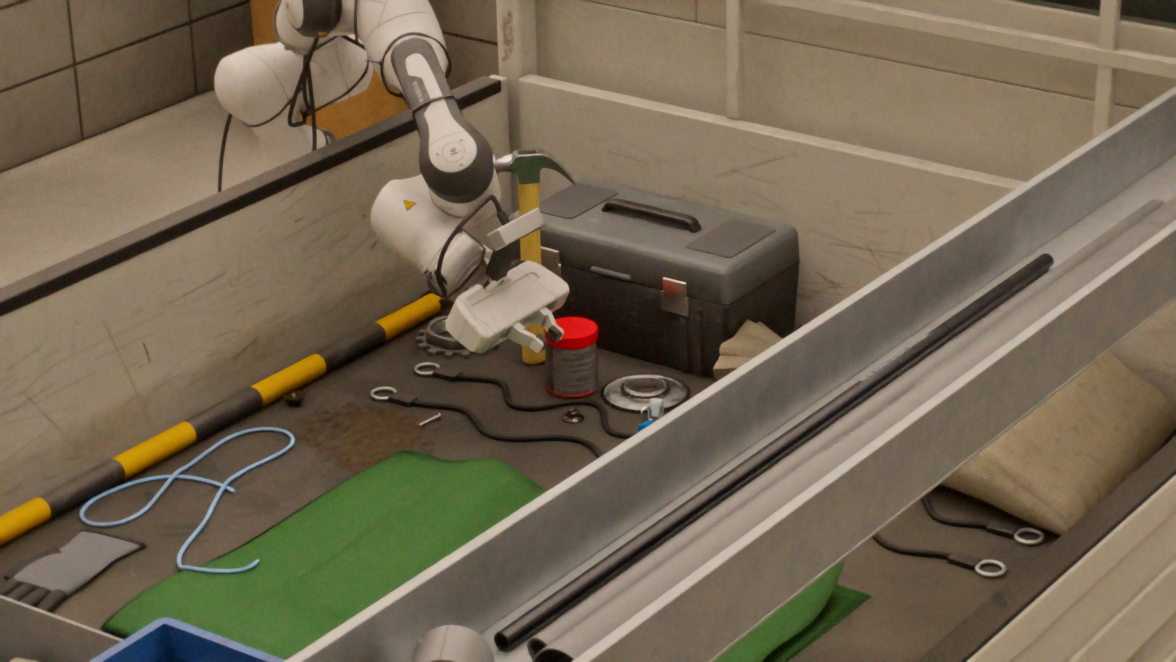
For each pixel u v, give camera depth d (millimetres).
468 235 3647
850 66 3921
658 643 2175
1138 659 2985
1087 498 3410
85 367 3582
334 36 4041
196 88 7028
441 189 3599
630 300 3889
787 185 3968
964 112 3833
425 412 3776
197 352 3758
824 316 2691
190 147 6673
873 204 3888
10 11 6436
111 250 3576
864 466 2407
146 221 6221
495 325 3578
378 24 3756
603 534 2427
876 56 3889
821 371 2700
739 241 3859
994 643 2632
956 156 3866
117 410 3651
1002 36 3692
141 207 6303
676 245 3855
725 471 2569
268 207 3813
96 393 3610
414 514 3454
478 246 3614
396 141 4019
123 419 3665
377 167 3995
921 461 2501
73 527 3482
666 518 2446
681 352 3863
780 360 2625
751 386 2590
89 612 3281
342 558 3383
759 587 2295
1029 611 2686
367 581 3332
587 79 4224
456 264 3588
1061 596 2746
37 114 6581
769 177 3983
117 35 6744
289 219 3856
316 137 4119
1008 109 3788
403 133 4024
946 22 3737
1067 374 2736
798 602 3243
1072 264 2957
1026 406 2670
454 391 3837
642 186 4134
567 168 4211
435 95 3648
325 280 3954
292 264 3884
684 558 2291
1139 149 3237
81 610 3286
